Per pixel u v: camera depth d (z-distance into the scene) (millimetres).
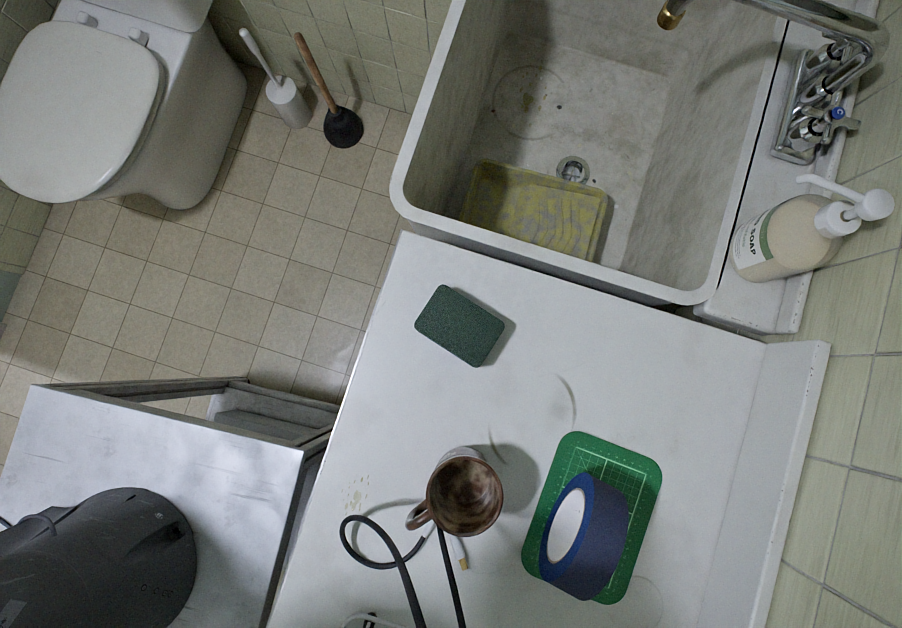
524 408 535
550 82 919
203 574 690
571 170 932
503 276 551
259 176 1472
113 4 1072
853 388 426
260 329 1421
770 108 572
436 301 516
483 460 451
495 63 922
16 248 1394
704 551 518
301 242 1449
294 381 1404
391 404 536
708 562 517
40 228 1447
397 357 542
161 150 1156
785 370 495
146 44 1105
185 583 670
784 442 464
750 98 586
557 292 549
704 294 548
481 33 731
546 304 548
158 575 629
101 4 1090
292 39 1292
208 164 1415
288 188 1467
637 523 518
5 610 482
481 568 517
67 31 1058
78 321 1426
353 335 1418
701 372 539
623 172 899
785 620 420
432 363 541
